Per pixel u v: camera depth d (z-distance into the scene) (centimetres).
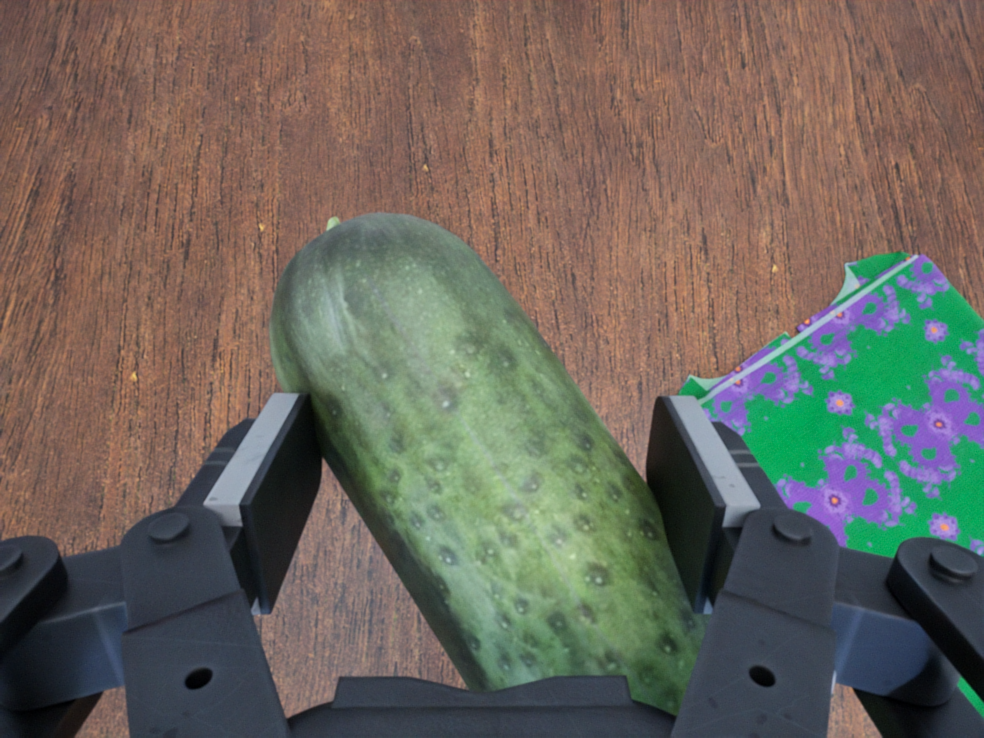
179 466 38.1
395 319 11.6
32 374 39.4
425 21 50.0
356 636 35.5
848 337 42.1
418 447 11.4
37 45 47.5
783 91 49.5
